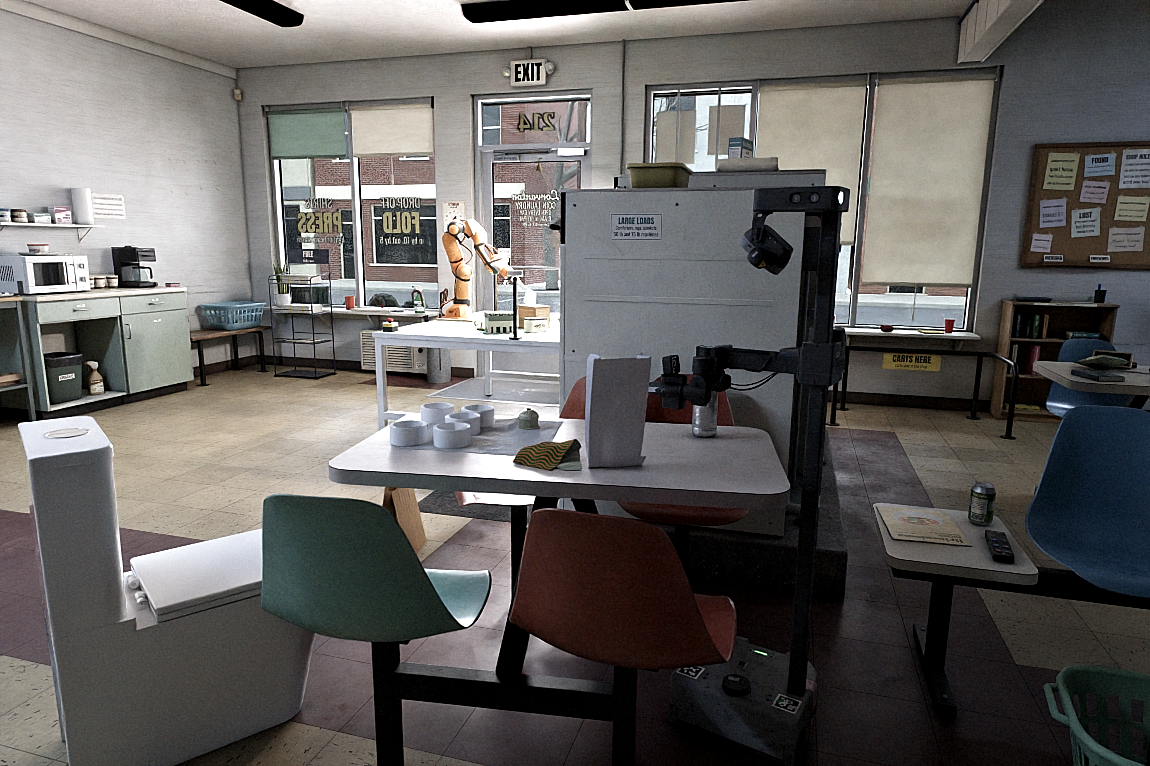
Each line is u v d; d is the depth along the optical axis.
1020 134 5.396
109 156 5.965
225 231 7.222
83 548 1.570
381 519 1.372
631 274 2.741
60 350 5.655
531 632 1.509
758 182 3.343
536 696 1.638
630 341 2.788
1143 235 5.274
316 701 2.057
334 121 7.055
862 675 2.208
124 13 5.504
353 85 6.874
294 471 4.124
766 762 1.831
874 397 6.017
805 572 1.779
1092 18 5.147
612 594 1.344
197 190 6.855
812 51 5.698
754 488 1.647
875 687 2.148
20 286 5.033
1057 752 1.878
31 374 5.108
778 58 5.777
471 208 6.750
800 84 5.775
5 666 2.211
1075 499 2.183
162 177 6.471
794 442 3.304
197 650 1.765
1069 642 2.405
